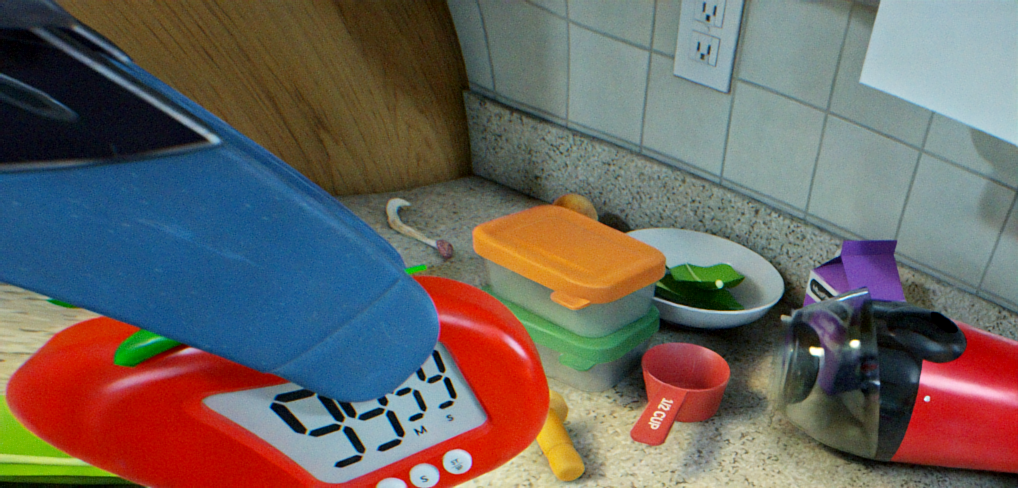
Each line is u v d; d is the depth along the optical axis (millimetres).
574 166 748
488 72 721
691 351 579
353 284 148
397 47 666
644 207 755
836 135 661
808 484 546
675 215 749
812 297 630
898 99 624
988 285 704
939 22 401
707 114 684
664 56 658
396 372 165
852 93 633
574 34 668
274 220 137
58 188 128
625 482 485
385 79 664
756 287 722
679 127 700
